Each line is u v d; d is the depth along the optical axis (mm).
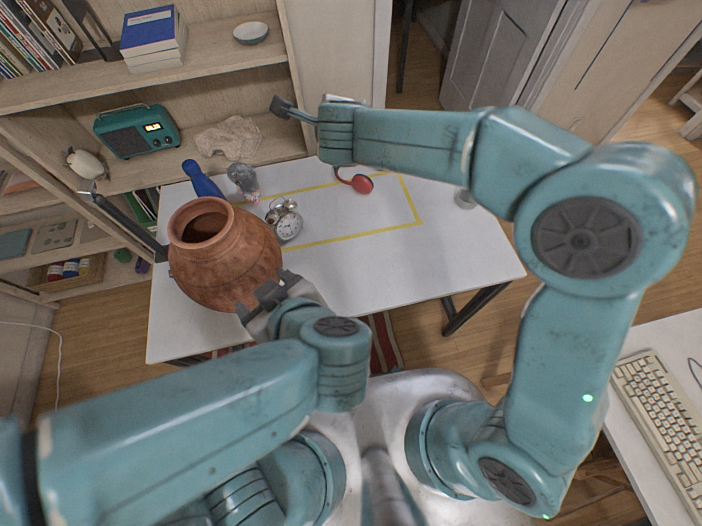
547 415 274
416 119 255
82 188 647
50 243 1400
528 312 245
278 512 342
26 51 792
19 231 1429
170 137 1121
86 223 1453
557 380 251
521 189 209
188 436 147
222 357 205
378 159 299
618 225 165
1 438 117
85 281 1624
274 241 718
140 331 1669
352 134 336
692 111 2350
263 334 331
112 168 1146
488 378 1395
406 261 898
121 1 847
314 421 538
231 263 611
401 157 278
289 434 203
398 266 892
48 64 833
